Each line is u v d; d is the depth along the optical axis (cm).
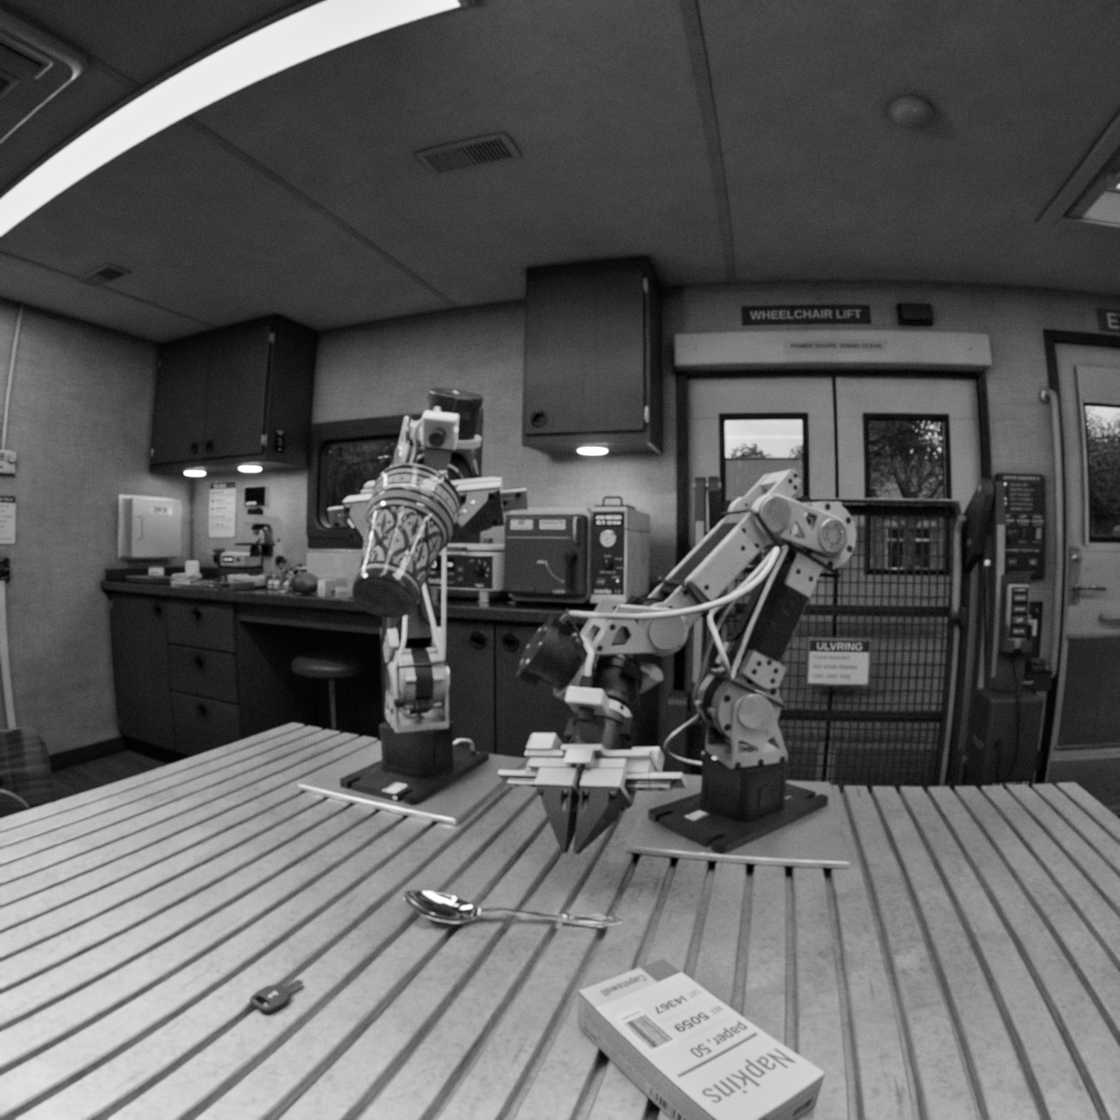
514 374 265.2
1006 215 156.6
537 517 203.0
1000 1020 31.5
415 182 164.8
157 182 143.8
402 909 52.1
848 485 231.5
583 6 96.9
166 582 262.4
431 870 60.1
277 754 91.8
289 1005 36.4
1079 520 203.6
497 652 204.4
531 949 47.1
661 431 243.8
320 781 80.4
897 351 213.3
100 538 260.9
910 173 145.7
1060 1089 22.8
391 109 129.0
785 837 65.9
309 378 291.1
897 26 91.2
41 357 220.1
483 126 139.0
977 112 112.4
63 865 47.8
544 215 188.2
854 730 230.5
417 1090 29.9
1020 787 73.9
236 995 36.2
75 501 245.9
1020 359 207.4
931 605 222.4
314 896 52.6
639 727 206.3
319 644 285.1
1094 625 201.4
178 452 280.1
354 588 46.1
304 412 289.2
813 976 41.5
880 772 227.0
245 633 242.4
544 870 62.0
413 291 250.4
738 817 69.0
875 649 228.6
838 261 209.6
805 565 71.8
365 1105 28.9
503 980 42.6
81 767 237.4
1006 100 104.8
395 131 138.5
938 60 98.3
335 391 291.2
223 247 193.0
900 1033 34.2
